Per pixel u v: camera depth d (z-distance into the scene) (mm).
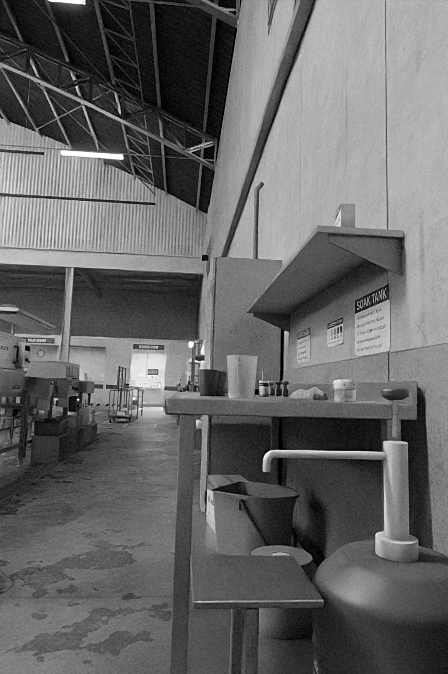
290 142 3049
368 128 1718
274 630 1379
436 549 1163
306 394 1518
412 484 1294
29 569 2406
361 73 1811
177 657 1150
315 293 2234
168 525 3243
